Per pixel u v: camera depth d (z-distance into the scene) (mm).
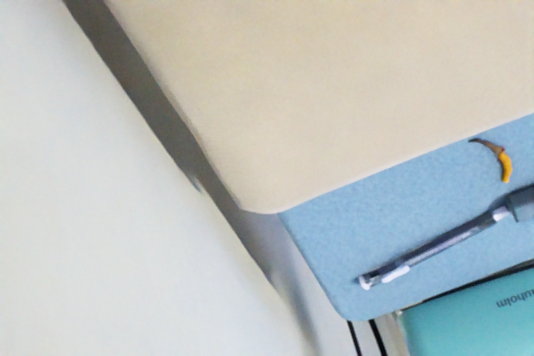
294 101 596
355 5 546
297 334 911
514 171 713
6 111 396
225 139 605
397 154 659
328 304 1263
